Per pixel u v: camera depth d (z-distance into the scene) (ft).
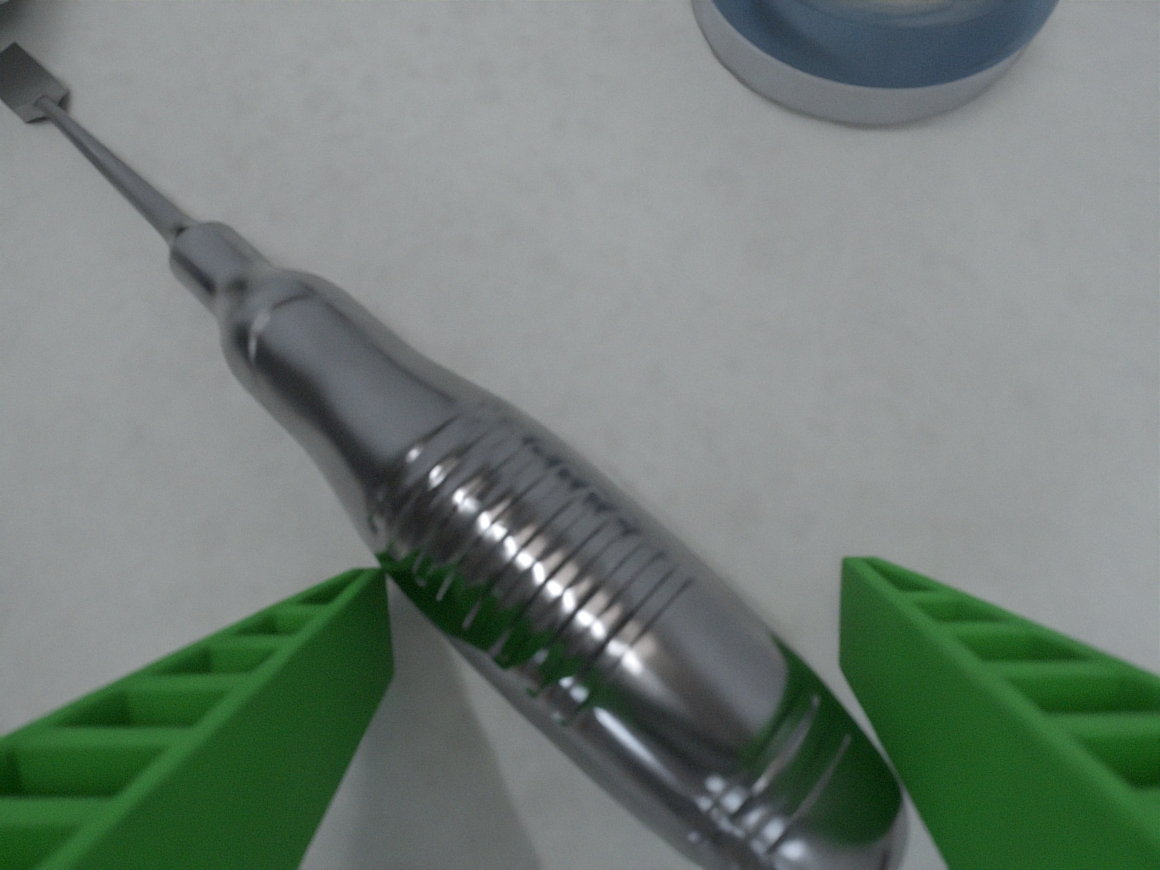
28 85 0.431
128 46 0.456
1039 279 0.391
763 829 0.231
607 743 0.244
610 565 0.257
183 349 0.393
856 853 0.228
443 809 0.323
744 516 0.358
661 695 0.239
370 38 0.452
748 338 0.386
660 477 0.365
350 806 0.324
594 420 0.375
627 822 0.319
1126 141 0.415
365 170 0.424
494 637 0.259
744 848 0.233
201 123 0.437
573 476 0.282
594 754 0.249
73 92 0.446
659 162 0.420
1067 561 0.347
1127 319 0.383
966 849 0.206
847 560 0.308
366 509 0.286
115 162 0.400
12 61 0.440
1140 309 0.384
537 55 0.445
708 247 0.402
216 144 0.432
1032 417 0.368
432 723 0.334
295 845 0.226
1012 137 0.418
